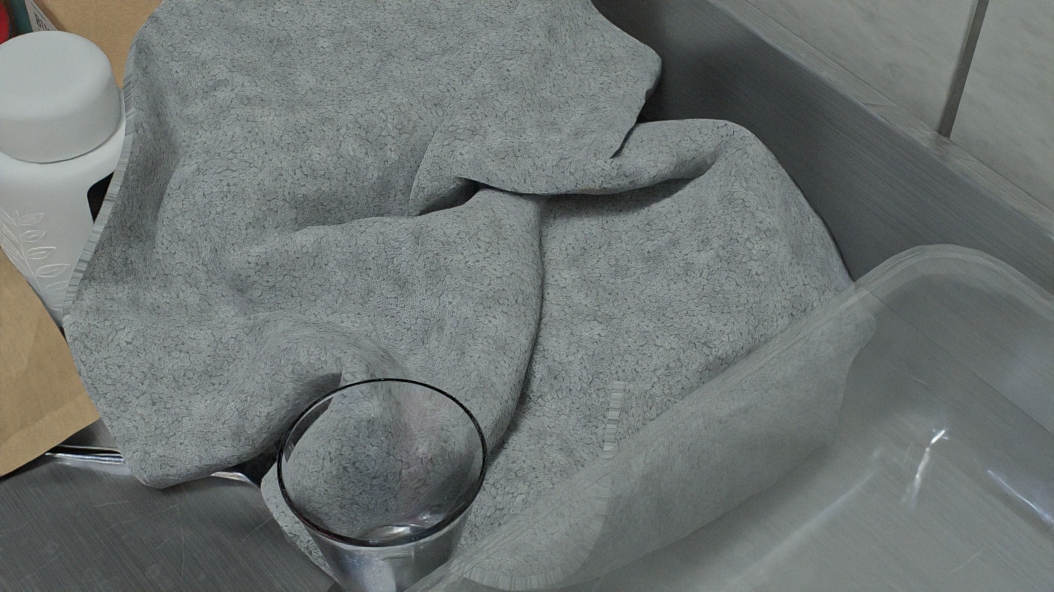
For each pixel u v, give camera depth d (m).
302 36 0.614
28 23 0.670
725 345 0.543
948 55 0.543
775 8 0.603
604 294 0.560
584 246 0.576
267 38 0.609
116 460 0.538
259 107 0.571
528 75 0.587
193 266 0.565
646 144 0.569
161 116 0.560
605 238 0.578
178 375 0.522
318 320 0.522
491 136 0.566
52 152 0.524
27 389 0.549
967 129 0.552
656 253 0.569
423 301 0.544
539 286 0.543
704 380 0.544
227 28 0.605
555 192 0.560
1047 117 0.520
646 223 0.577
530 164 0.562
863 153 0.567
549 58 0.596
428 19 0.623
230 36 0.602
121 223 0.538
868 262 0.594
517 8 0.616
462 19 0.622
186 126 0.570
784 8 0.599
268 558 0.517
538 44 0.595
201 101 0.576
